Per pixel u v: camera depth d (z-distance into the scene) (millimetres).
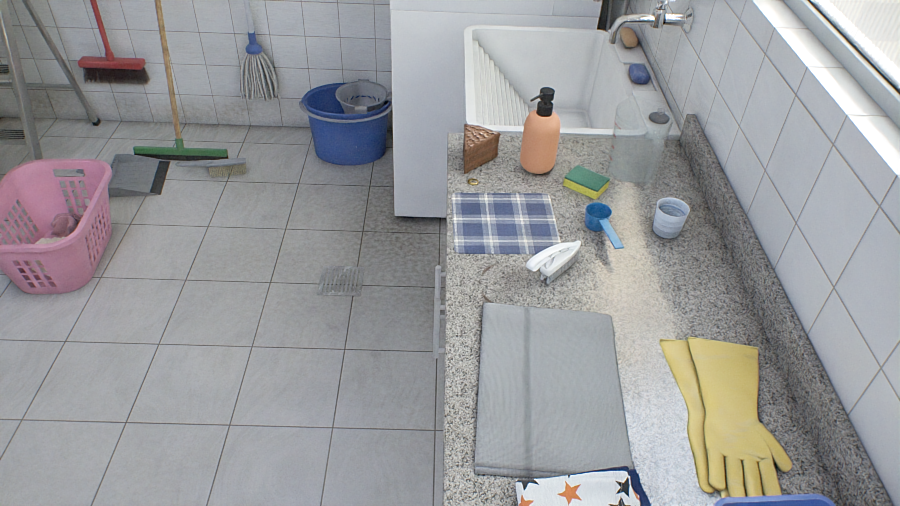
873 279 925
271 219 2741
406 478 1918
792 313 1114
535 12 2180
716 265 1300
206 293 2423
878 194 920
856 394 954
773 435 1022
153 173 2935
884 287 902
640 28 2047
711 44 1505
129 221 2700
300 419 2049
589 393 1060
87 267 2401
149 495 1853
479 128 1506
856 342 958
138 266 2513
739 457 973
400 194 2654
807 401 1037
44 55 3029
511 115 2017
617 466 965
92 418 2026
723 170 1421
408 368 2207
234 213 2761
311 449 1975
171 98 2881
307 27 2938
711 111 1494
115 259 2536
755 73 1290
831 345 1018
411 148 2516
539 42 2109
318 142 2998
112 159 3009
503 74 2166
